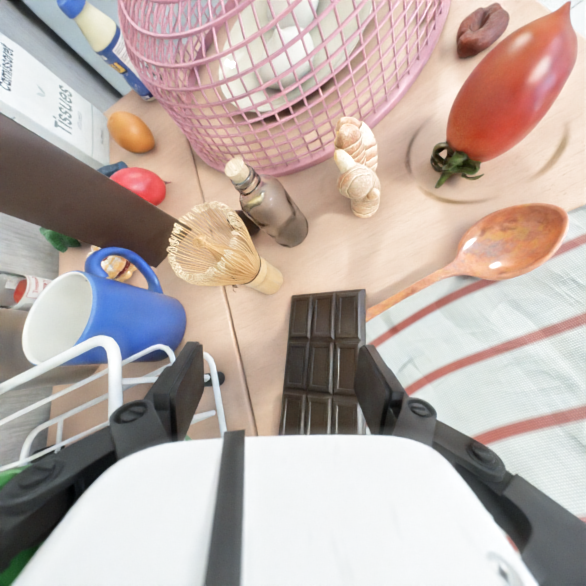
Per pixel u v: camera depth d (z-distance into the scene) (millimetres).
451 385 189
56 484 77
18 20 624
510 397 176
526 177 207
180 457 71
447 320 200
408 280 219
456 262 197
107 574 50
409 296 201
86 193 245
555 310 180
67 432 320
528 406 172
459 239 212
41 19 686
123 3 269
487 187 215
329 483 65
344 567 51
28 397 346
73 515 60
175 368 113
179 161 377
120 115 364
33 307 239
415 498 65
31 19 658
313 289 249
